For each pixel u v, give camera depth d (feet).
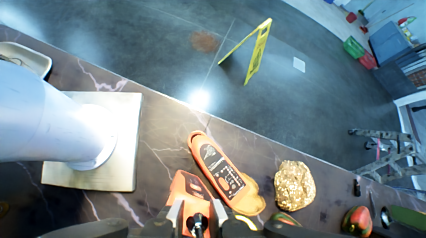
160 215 0.230
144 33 4.611
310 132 4.871
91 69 0.939
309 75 5.931
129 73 4.003
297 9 8.012
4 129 0.220
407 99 7.378
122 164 0.752
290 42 6.418
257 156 1.025
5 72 0.232
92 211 0.658
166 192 0.808
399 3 8.839
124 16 4.674
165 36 4.769
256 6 6.829
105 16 4.487
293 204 0.870
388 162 3.216
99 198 0.697
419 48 5.133
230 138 1.024
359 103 6.411
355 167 4.911
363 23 12.086
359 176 1.209
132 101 0.887
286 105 5.001
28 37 0.862
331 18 9.272
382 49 8.614
